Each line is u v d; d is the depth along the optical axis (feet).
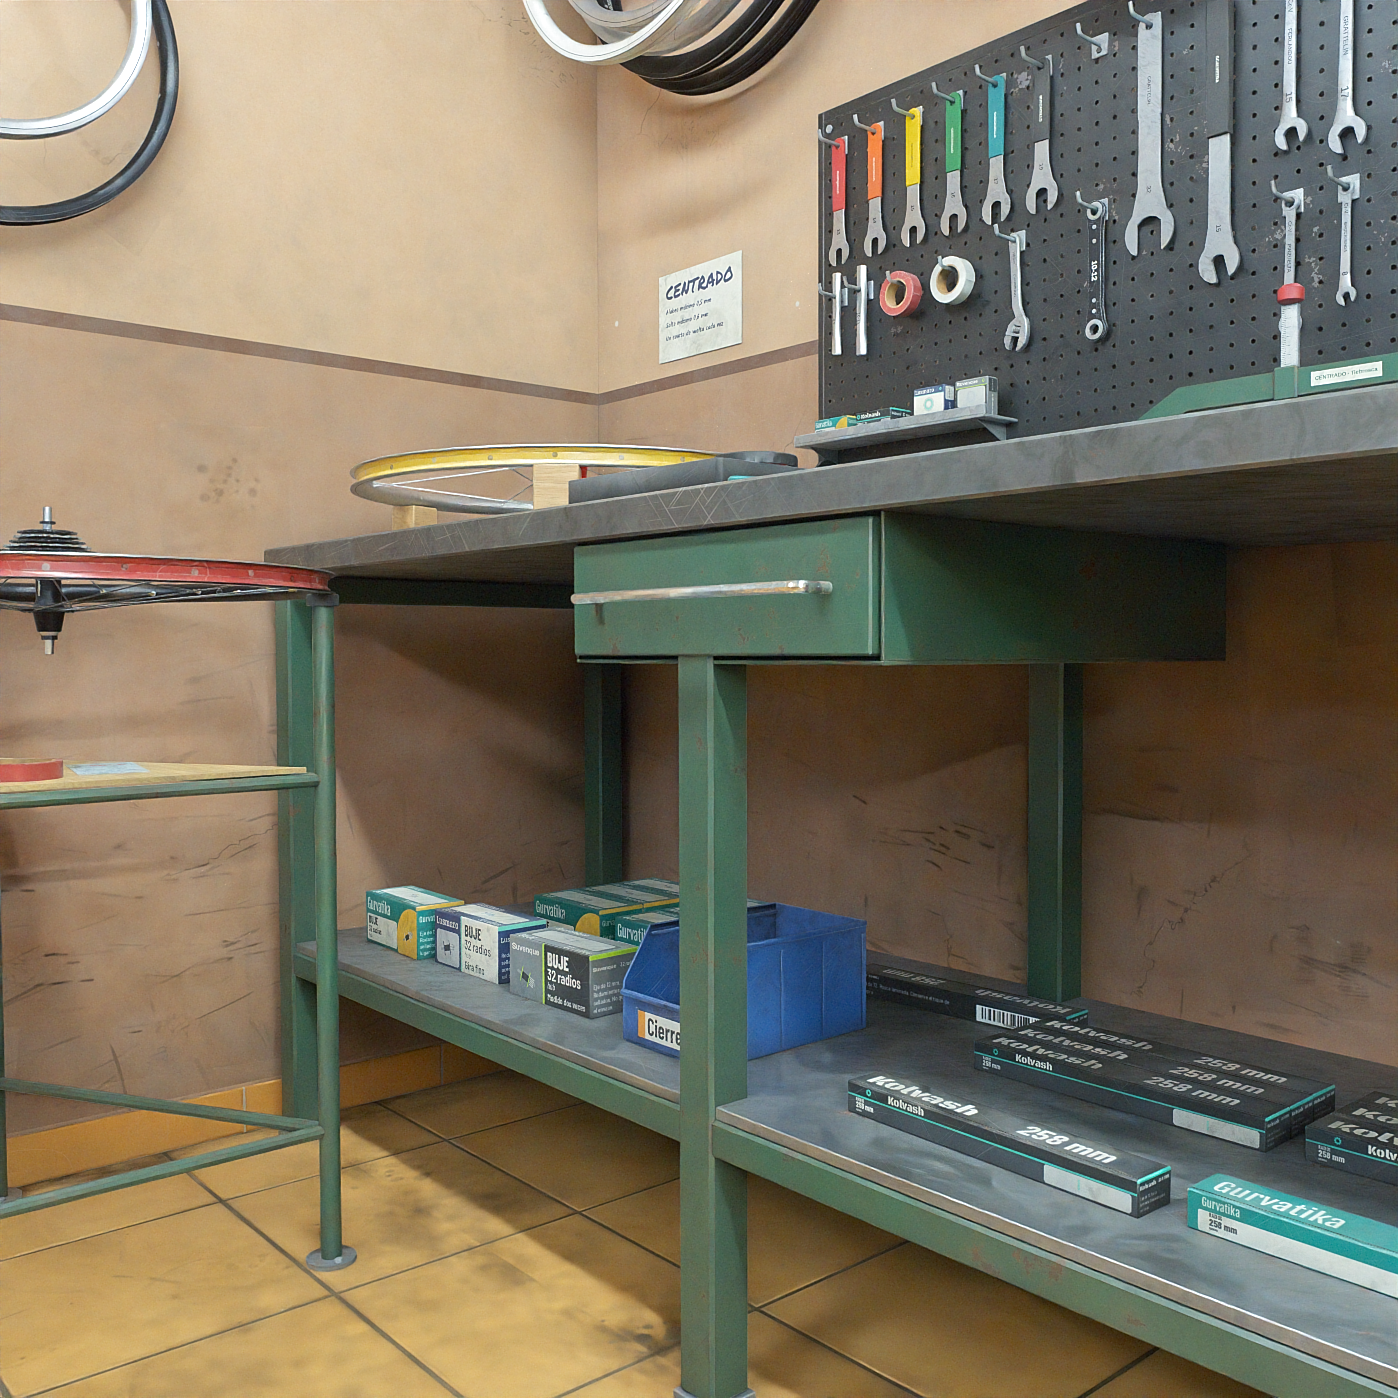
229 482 6.517
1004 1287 4.989
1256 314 4.829
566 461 5.247
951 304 5.814
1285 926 4.859
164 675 6.332
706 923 4.103
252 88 6.545
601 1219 5.603
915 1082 4.045
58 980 6.048
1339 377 4.351
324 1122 5.166
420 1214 5.643
